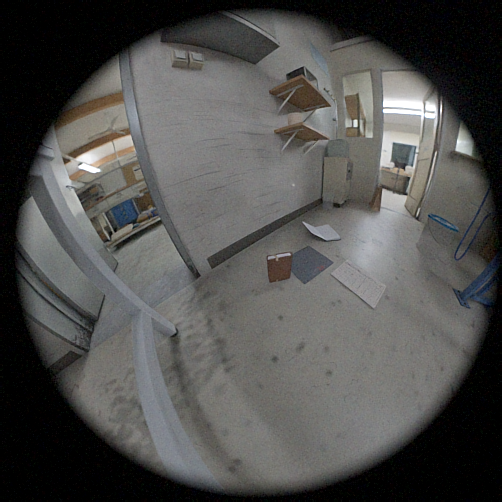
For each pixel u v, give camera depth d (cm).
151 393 10.3
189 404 19.3
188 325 43.5
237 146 50.6
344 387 19.3
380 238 71.7
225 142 45.9
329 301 44.6
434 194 56.3
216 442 10.6
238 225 73.8
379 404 10.9
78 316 26.3
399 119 112.9
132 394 16.3
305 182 104.8
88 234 56.3
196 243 59.5
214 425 14.9
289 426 14.2
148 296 56.9
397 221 90.8
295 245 79.4
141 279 71.0
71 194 34.7
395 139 172.4
